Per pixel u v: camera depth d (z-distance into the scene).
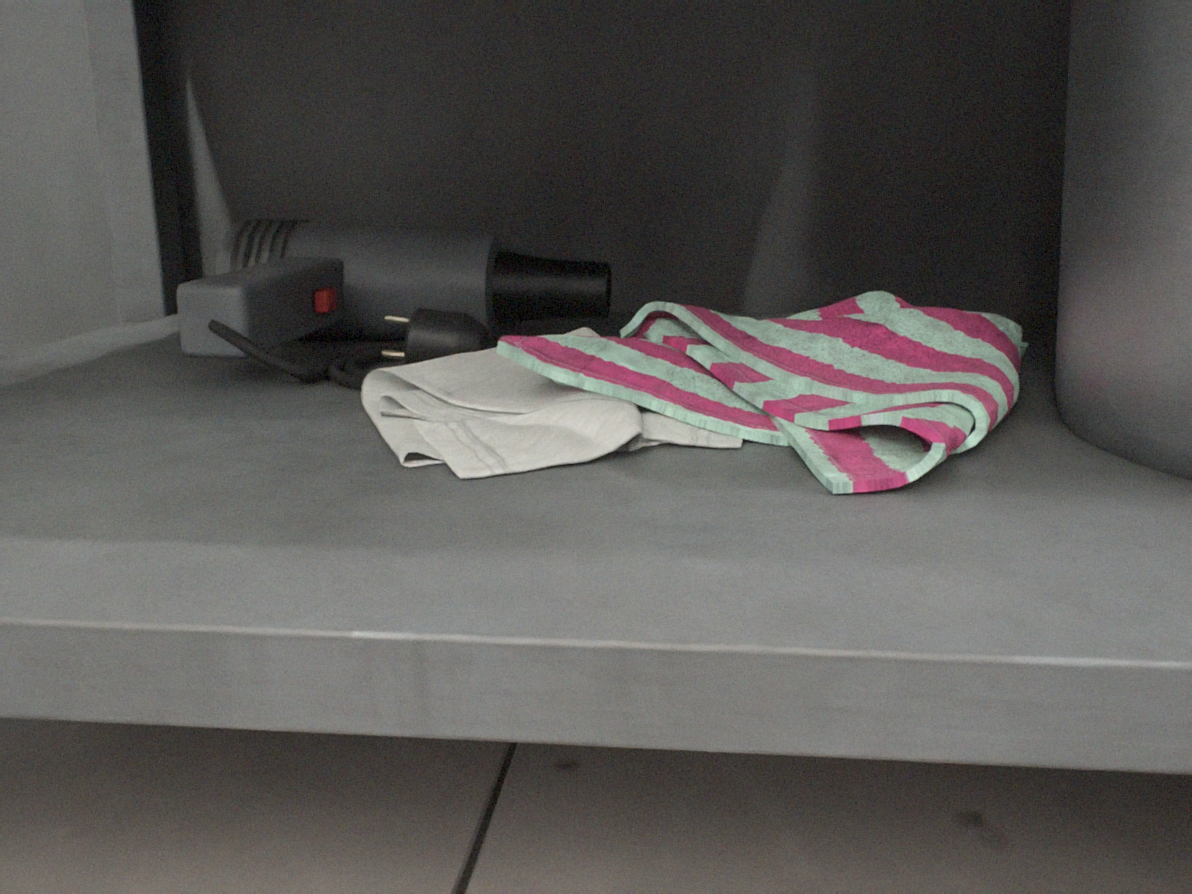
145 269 0.863
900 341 0.527
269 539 0.357
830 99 0.830
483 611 0.299
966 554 0.338
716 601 0.304
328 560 0.338
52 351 0.712
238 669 0.292
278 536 0.359
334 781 0.533
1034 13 0.801
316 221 0.895
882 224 0.849
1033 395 0.559
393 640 0.286
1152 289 0.413
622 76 0.842
